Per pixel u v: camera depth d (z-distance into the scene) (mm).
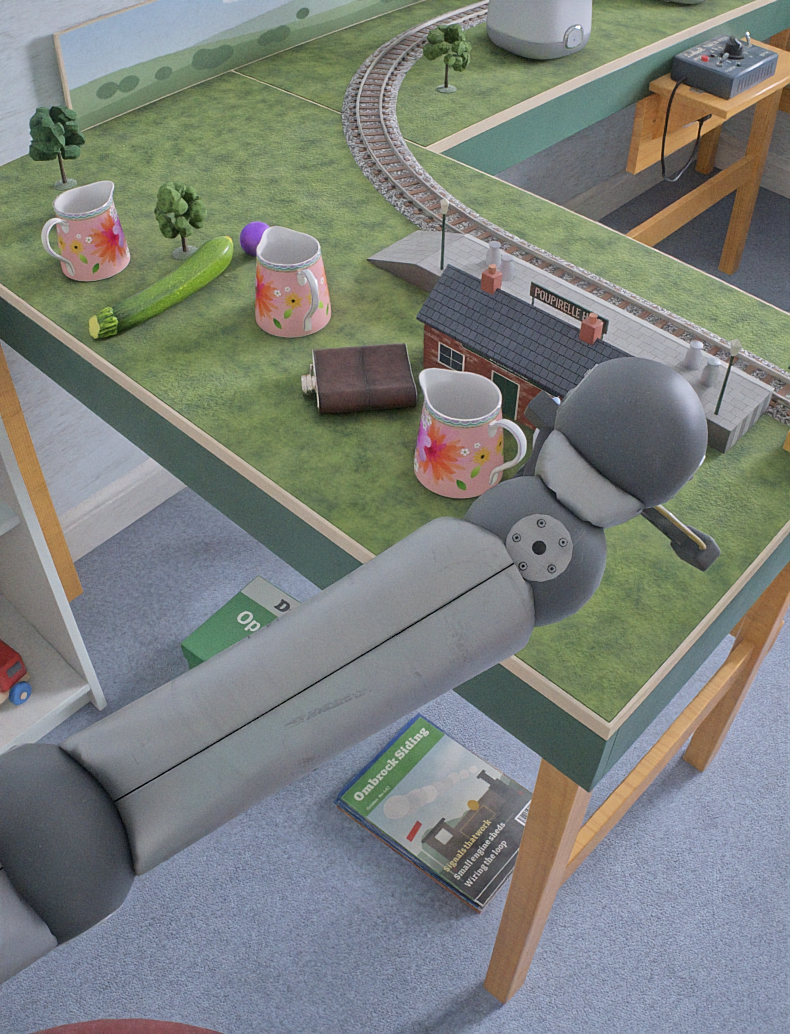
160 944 1490
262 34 1642
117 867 448
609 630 847
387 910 1533
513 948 1263
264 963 1473
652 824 1628
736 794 1662
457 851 1560
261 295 1099
